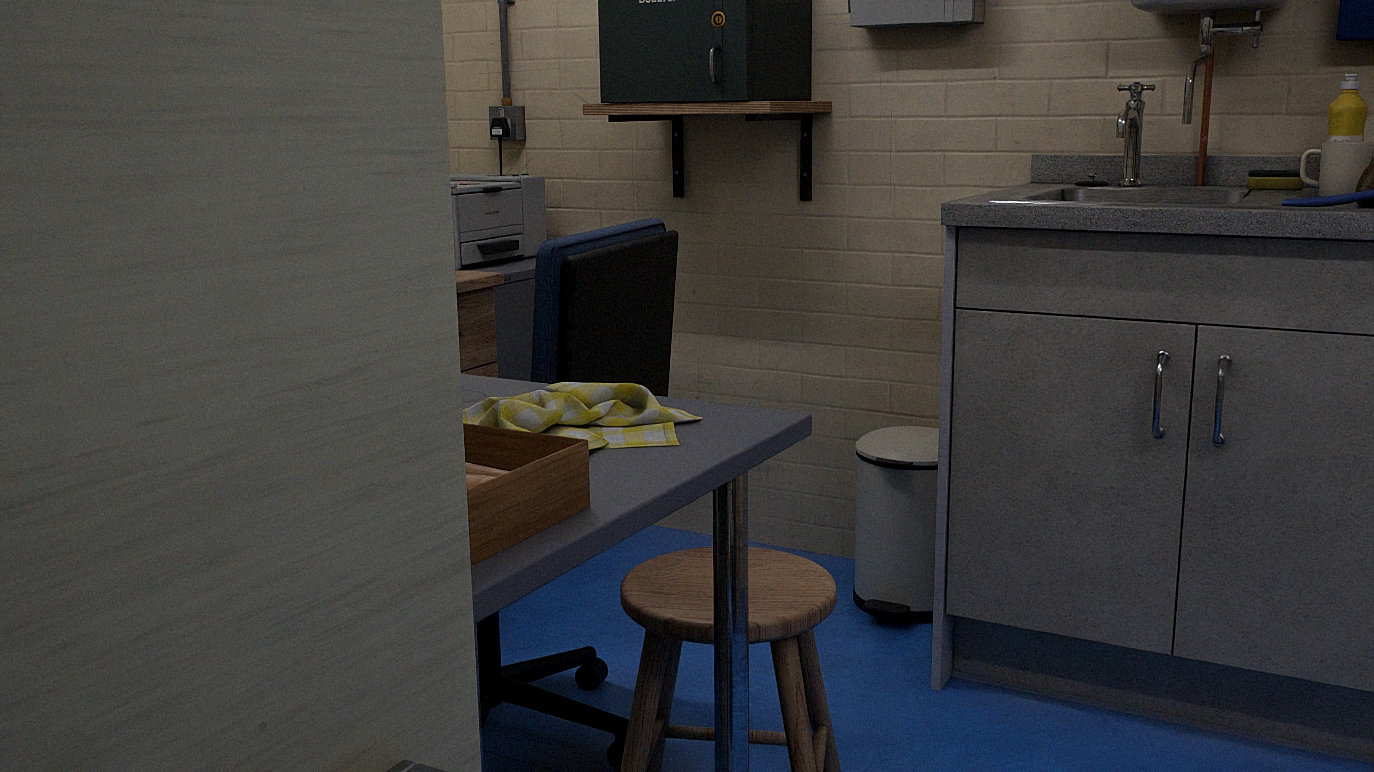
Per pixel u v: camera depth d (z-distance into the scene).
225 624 0.688
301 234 0.709
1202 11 2.376
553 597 2.861
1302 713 2.143
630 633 2.660
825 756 1.874
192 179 0.642
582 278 1.783
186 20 0.630
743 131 3.000
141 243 0.619
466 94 3.367
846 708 2.318
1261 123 2.466
